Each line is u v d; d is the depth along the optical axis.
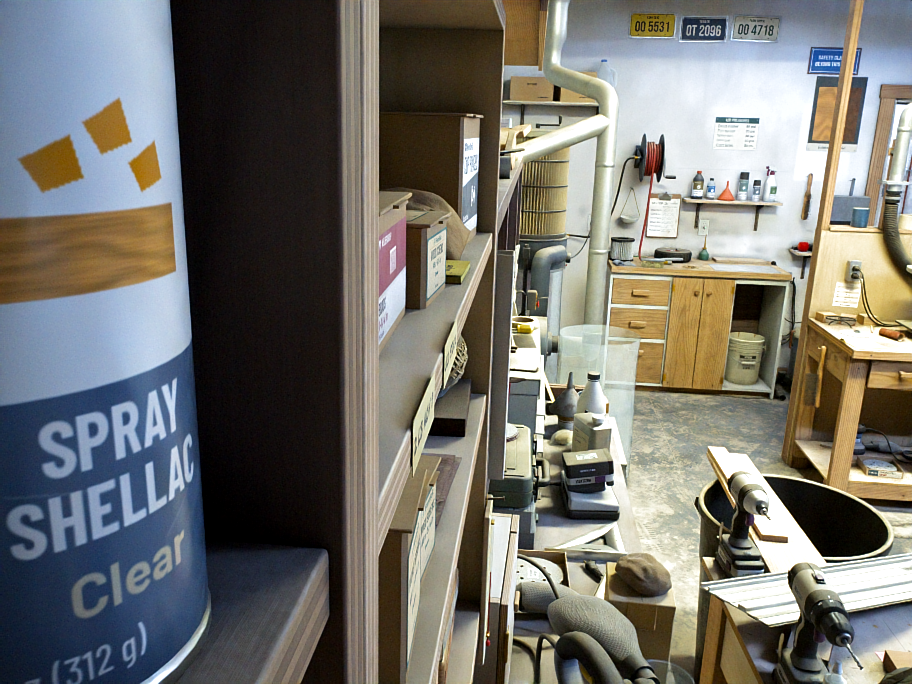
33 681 0.118
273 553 0.181
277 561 0.178
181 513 0.136
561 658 1.157
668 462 4.477
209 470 0.183
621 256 5.625
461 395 0.864
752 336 5.769
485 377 0.926
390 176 0.739
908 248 4.112
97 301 0.113
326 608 0.185
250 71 0.158
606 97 3.964
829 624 1.277
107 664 0.125
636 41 5.525
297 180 0.163
